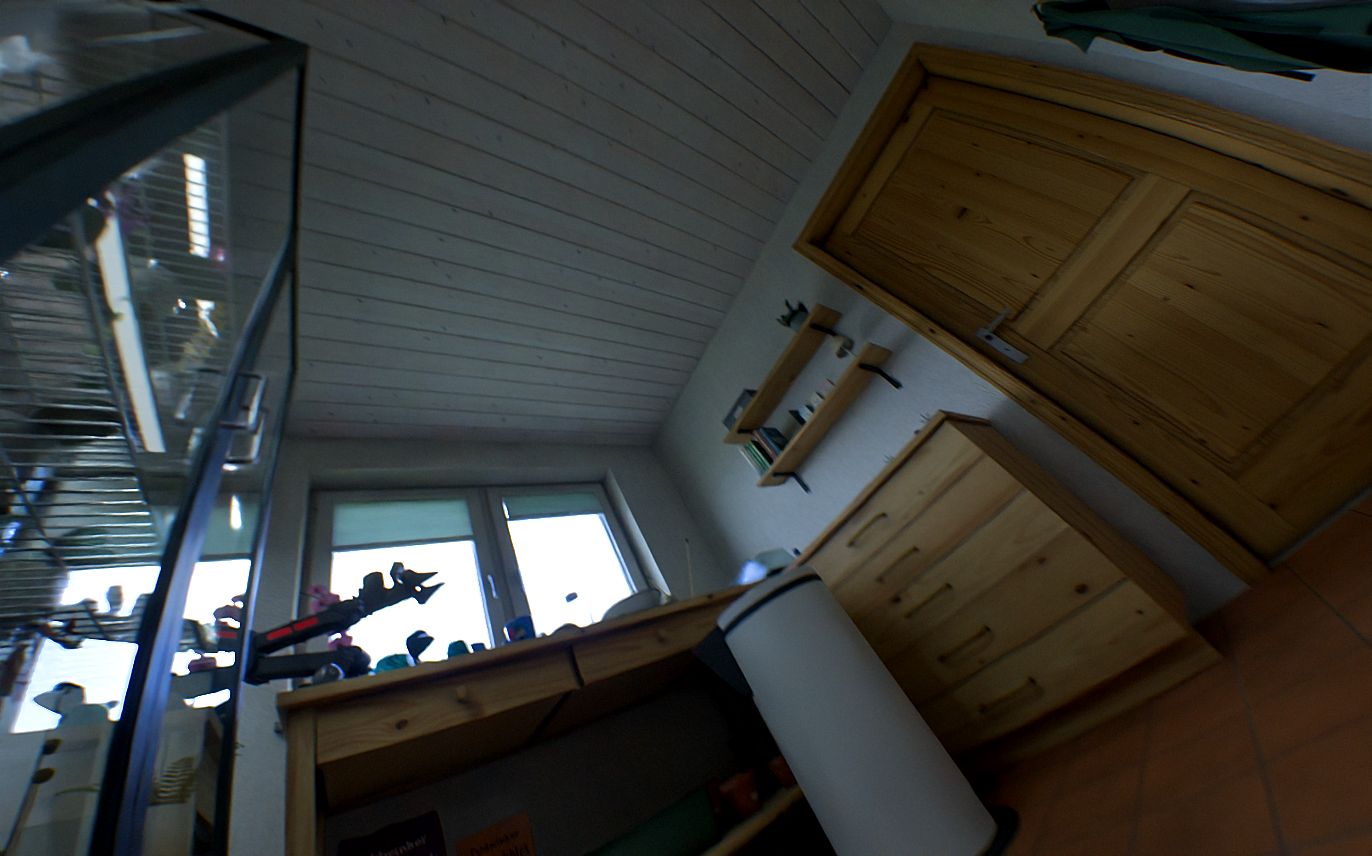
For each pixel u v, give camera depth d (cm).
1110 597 89.5
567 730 147.6
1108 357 131.3
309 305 162.4
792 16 166.1
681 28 154.1
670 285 232.7
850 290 198.5
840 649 99.9
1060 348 142.9
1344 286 87.0
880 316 186.2
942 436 122.4
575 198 180.8
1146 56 112.0
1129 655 85.5
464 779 128.4
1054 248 144.2
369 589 115.8
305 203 140.7
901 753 84.7
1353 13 60.1
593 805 137.7
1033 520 103.2
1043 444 137.0
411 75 130.9
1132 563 98.1
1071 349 139.7
